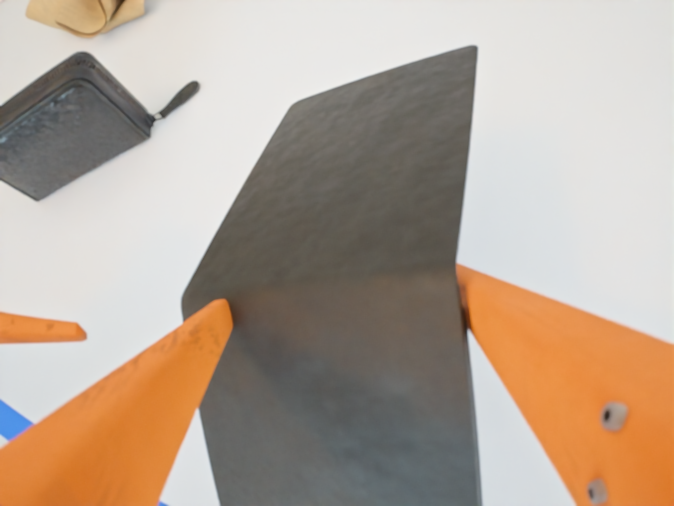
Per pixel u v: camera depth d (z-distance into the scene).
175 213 0.272
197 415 0.227
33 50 0.402
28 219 0.312
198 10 0.335
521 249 0.213
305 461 0.111
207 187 0.271
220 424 0.125
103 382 0.067
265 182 0.151
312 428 0.109
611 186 0.210
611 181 0.211
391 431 0.098
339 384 0.104
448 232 0.096
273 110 0.278
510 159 0.228
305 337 0.108
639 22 0.234
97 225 0.287
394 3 0.284
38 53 0.395
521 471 0.182
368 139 0.138
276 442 0.115
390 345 0.097
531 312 0.067
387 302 0.097
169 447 0.069
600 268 0.200
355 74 0.271
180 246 0.263
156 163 0.290
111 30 0.364
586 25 0.243
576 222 0.209
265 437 0.117
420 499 0.096
